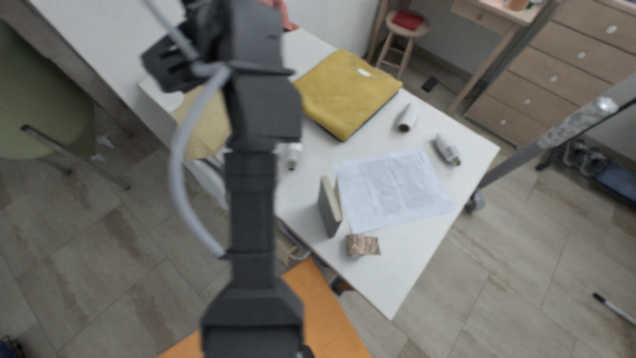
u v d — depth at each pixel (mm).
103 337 1144
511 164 1045
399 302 551
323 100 772
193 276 1282
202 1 226
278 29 194
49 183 1485
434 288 1306
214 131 743
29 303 1194
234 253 215
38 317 1169
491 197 1572
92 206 1431
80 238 1345
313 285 616
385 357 1156
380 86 813
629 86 1452
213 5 183
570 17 1143
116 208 1432
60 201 1437
